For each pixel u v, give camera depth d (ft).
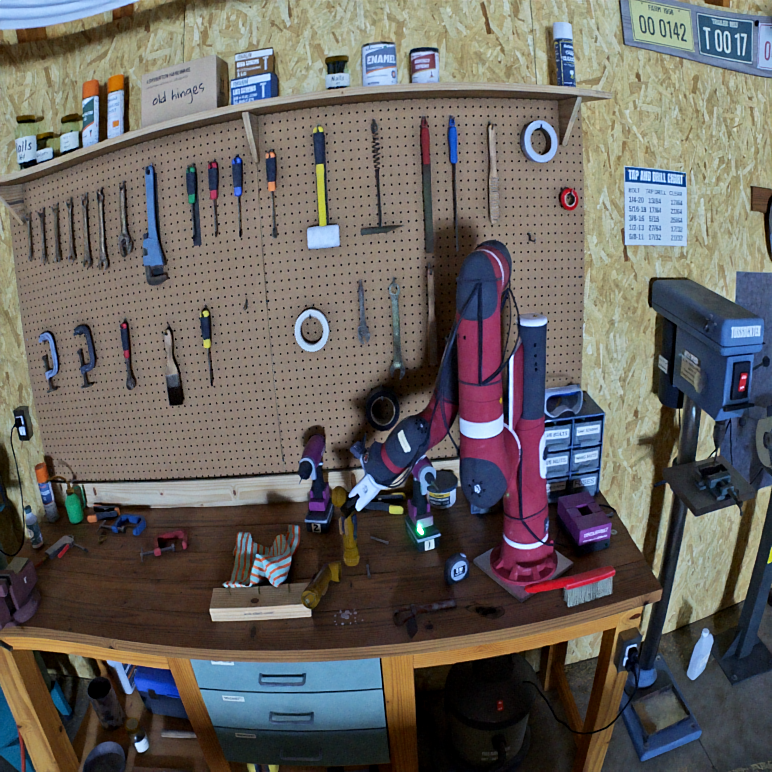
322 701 4.774
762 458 6.120
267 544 5.846
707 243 6.277
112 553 5.561
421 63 5.009
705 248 6.292
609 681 5.151
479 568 5.339
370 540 5.866
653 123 5.834
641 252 6.245
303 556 5.654
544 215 5.972
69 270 5.612
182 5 5.037
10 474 6.280
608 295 6.352
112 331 5.870
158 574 5.307
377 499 6.464
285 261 5.875
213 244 5.750
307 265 5.908
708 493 5.309
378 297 6.064
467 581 5.183
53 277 5.603
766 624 7.445
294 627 4.718
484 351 4.098
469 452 4.323
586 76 5.652
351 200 5.771
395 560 5.545
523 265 6.101
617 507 7.136
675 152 5.942
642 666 6.957
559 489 6.212
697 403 5.490
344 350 6.183
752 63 5.585
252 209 5.697
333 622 4.777
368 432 6.454
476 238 5.984
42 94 5.054
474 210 5.903
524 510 4.936
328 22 5.306
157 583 5.172
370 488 4.975
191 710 4.820
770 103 5.807
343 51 5.412
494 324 4.076
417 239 5.937
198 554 5.661
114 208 5.505
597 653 7.852
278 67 5.391
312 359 6.178
